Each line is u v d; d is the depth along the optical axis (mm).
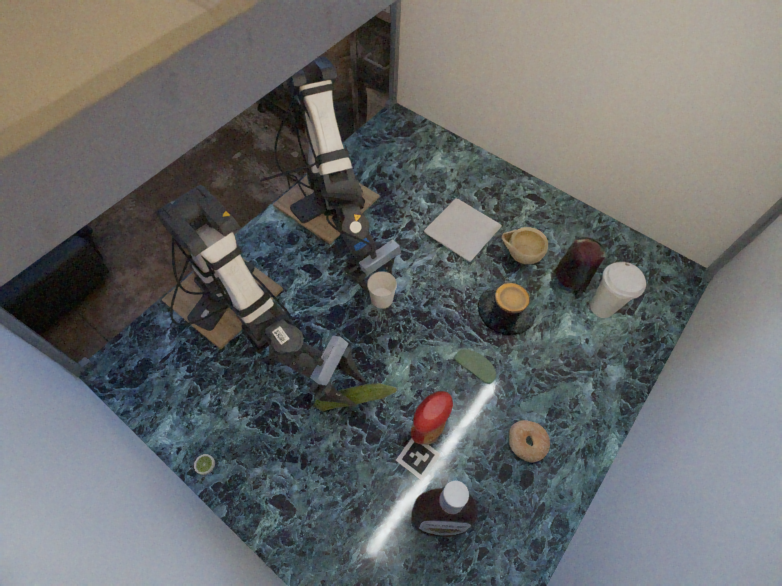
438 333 1200
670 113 1089
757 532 466
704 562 514
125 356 1164
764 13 870
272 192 2352
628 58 1066
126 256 2162
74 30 60
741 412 650
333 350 918
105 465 591
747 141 1029
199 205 864
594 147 1266
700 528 563
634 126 1161
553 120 1289
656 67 1042
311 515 995
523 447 1039
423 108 1557
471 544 971
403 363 1160
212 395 1118
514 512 1001
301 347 996
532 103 1294
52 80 55
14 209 55
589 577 771
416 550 965
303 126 2580
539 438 1051
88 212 62
